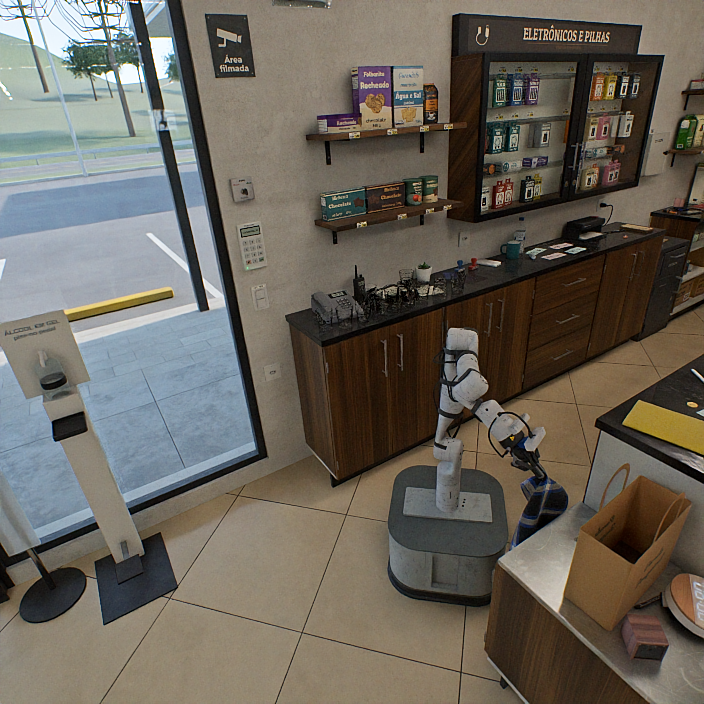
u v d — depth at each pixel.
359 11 1.879
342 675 1.603
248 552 2.090
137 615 1.847
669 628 1.096
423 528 1.782
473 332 1.621
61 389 1.714
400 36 2.013
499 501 1.878
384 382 2.235
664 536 1.069
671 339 3.625
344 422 2.191
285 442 2.523
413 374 2.326
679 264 3.489
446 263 2.673
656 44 2.957
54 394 1.716
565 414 2.853
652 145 3.218
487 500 1.874
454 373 1.646
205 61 1.654
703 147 3.515
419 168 2.327
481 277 2.523
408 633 1.719
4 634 1.803
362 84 1.902
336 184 2.114
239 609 1.846
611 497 1.365
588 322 3.065
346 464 2.307
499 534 1.734
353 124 1.843
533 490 1.362
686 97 3.360
